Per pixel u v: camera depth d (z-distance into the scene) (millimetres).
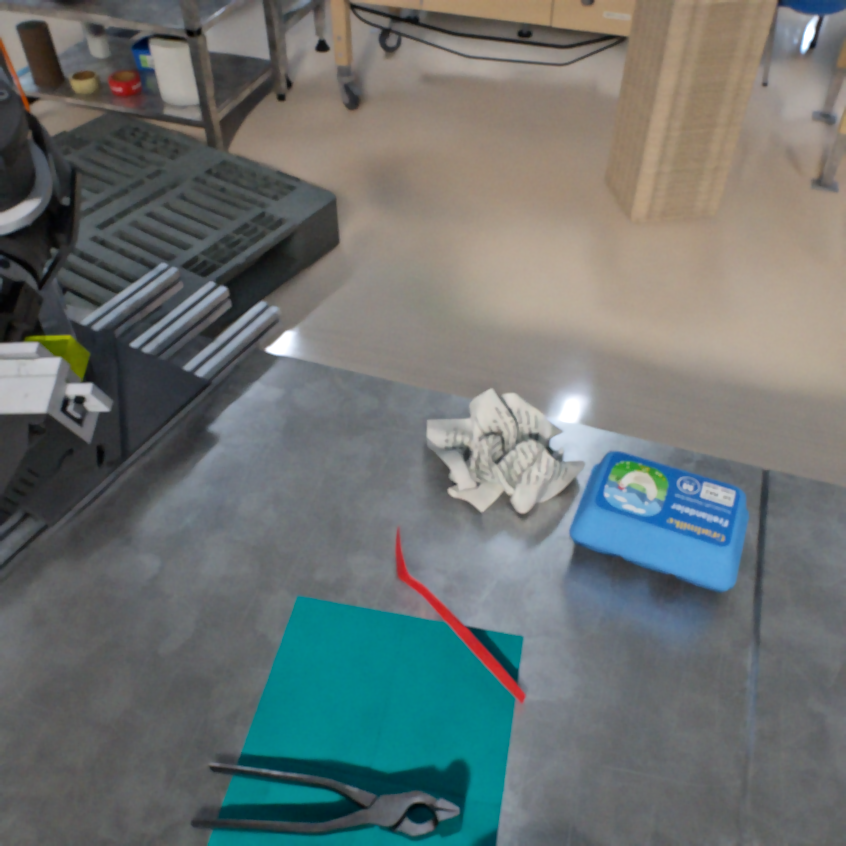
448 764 658
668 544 736
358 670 714
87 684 705
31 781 648
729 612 756
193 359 951
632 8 2644
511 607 759
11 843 616
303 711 688
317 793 642
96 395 435
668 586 775
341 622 747
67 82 3053
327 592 769
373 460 885
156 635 738
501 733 676
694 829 625
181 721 682
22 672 712
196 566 789
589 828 625
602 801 639
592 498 761
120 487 857
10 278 479
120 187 2507
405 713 688
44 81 3005
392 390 961
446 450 862
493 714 687
